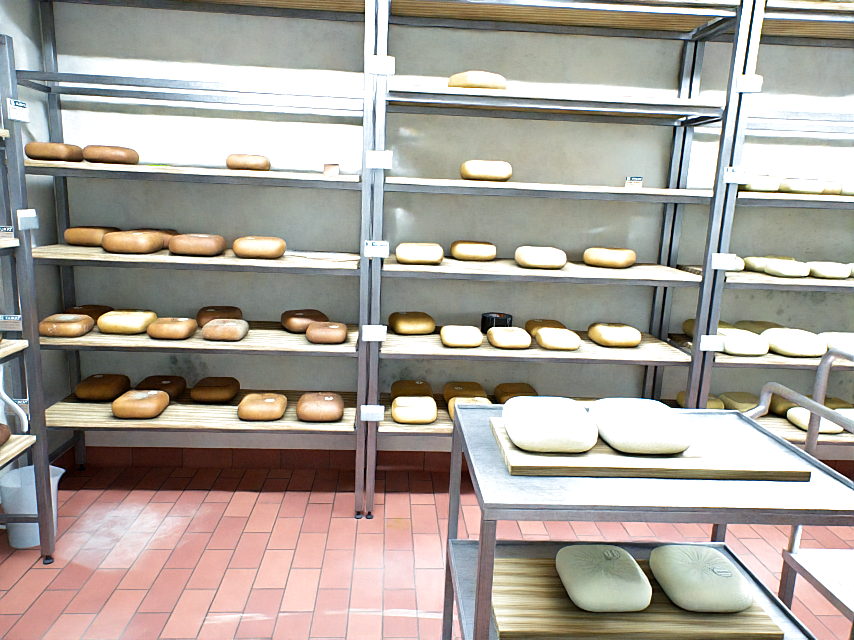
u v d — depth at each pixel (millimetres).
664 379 3103
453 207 2878
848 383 3159
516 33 2742
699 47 2733
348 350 2489
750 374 3122
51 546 2245
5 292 2367
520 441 1207
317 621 2003
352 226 2870
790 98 2862
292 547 2406
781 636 1269
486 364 3038
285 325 2688
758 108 2863
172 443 3032
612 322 3029
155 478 2922
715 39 2694
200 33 2674
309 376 3002
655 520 1063
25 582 2146
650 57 2793
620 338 2642
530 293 2979
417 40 2725
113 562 2272
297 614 2032
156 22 2657
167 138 2751
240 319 2708
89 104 2707
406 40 2723
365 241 2398
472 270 2451
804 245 3004
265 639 1916
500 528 2606
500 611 1288
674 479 1186
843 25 2524
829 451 3229
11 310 2382
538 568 1442
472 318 2988
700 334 2549
